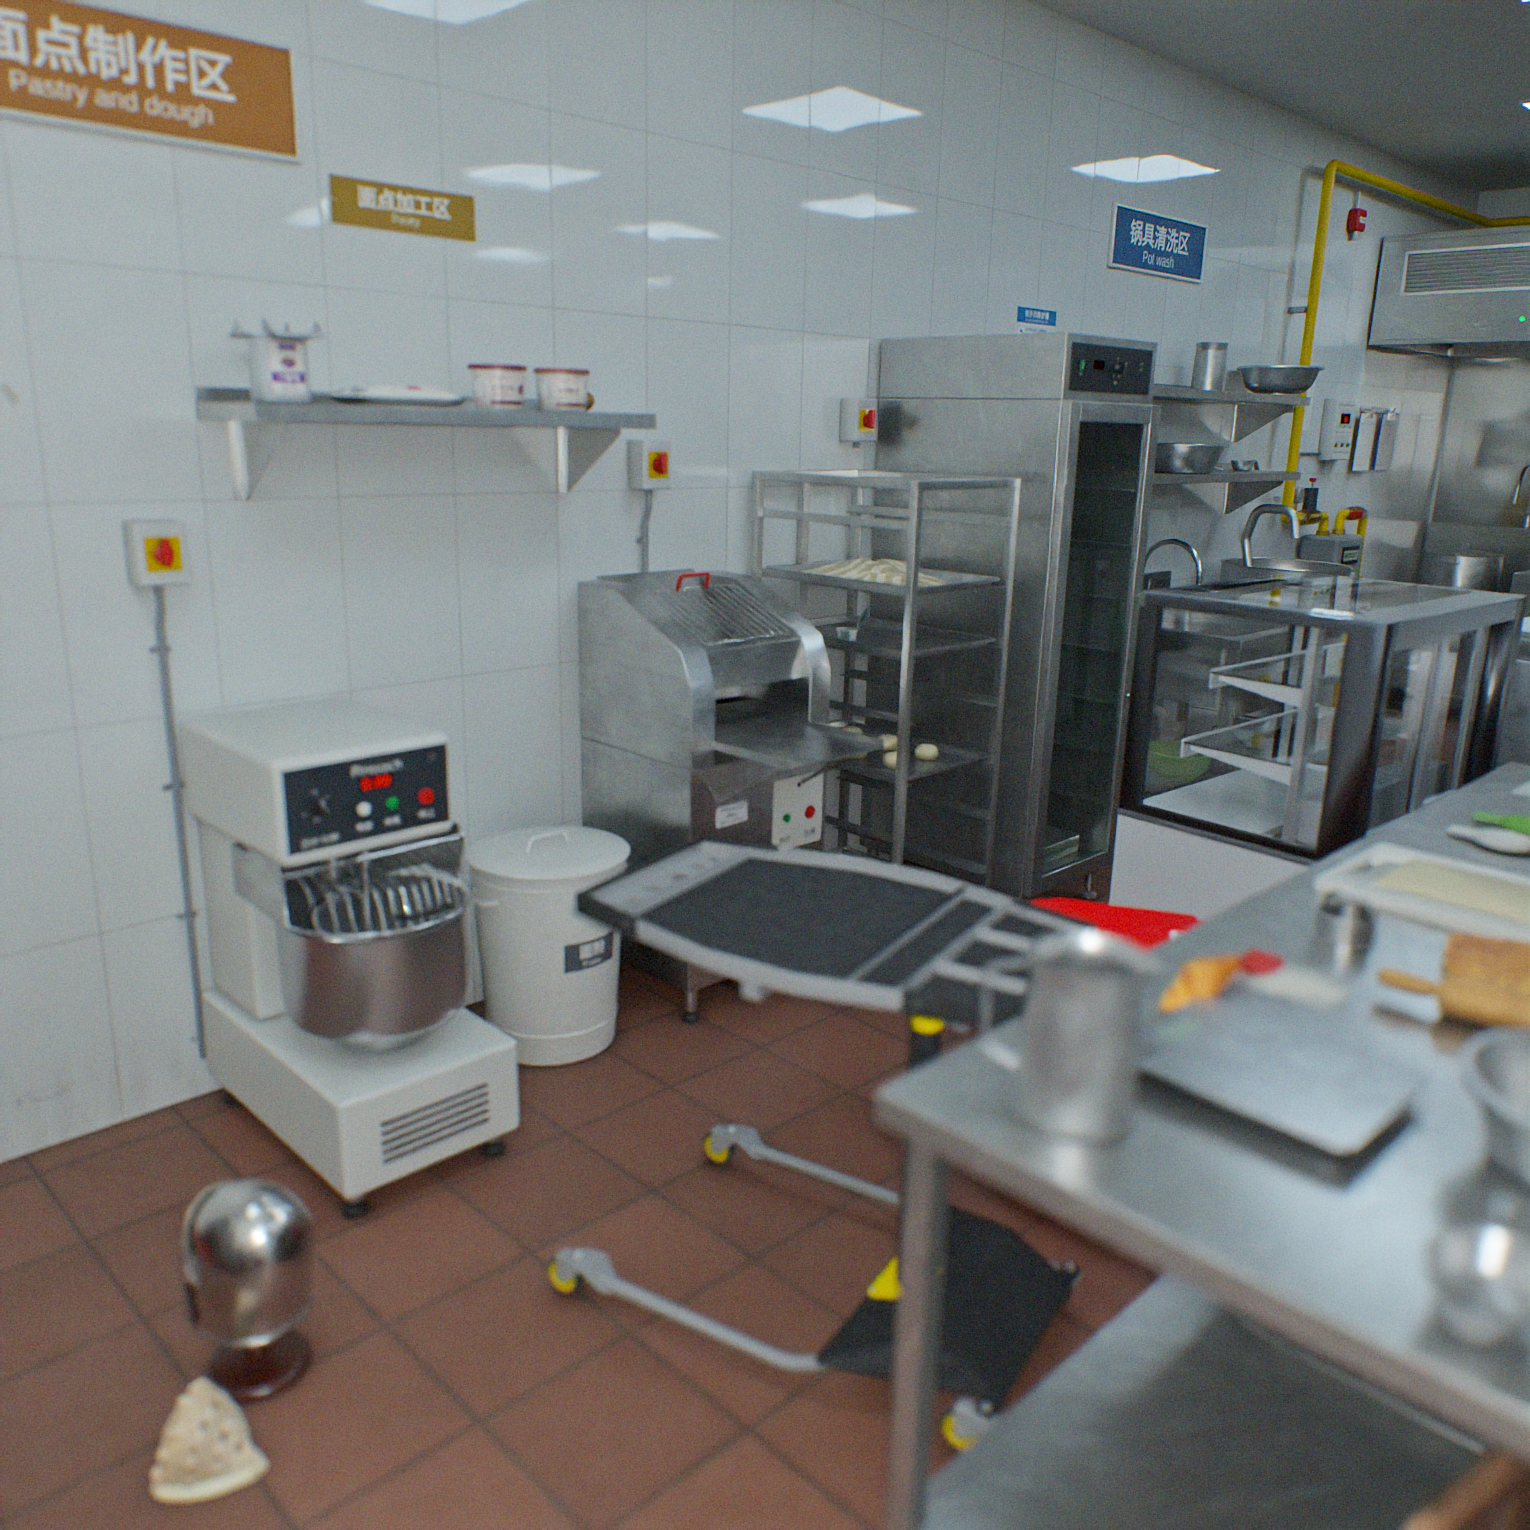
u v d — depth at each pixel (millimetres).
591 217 3202
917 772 3584
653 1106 2947
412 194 2860
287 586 2847
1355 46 4598
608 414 3020
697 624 3241
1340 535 6484
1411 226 6687
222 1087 2982
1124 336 5000
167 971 2834
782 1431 2007
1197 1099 1438
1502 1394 1018
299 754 2441
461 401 2806
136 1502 1848
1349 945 1896
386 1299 2284
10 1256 2374
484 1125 2659
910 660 3423
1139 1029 1356
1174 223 5070
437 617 3127
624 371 3368
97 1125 2794
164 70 2460
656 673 3176
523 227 3075
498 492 3176
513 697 3331
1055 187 4500
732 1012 3425
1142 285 5016
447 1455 1945
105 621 2596
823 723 3454
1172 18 4337
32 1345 2151
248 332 2677
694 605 3502
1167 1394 1831
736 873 2368
